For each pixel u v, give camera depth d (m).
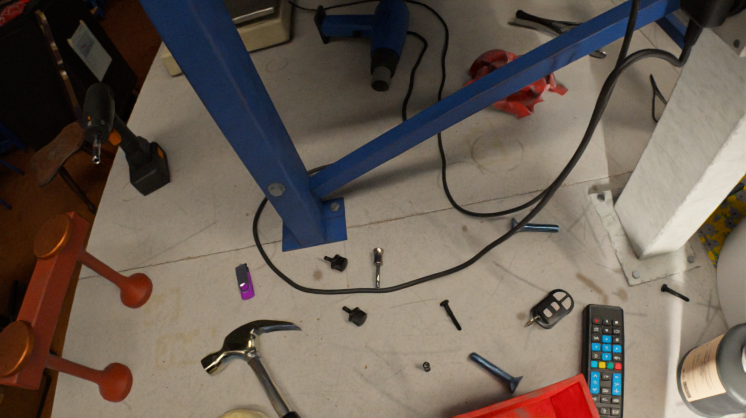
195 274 0.592
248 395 0.479
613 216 0.520
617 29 0.370
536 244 0.525
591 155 0.586
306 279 0.556
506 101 0.628
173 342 0.535
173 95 0.873
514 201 0.566
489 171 0.602
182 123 0.804
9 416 1.216
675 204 0.376
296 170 0.485
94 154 0.514
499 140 0.632
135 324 0.560
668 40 0.709
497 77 0.430
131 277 0.575
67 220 0.438
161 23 0.270
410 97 0.720
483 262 0.525
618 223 0.512
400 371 0.467
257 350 0.493
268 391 0.456
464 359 0.462
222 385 0.490
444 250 0.544
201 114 0.807
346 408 0.453
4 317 1.455
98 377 0.468
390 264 0.547
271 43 0.879
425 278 0.513
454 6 0.870
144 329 0.553
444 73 0.733
